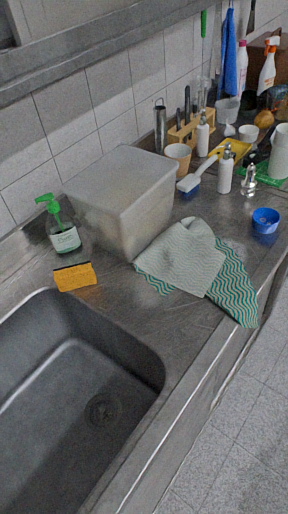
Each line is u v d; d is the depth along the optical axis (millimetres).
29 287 960
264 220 1055
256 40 1646
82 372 1082
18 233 989
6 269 1008
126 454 648
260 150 1241
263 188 1171
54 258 1031
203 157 1340
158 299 893
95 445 931
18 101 845
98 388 1041
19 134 886
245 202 1134
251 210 1103
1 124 834
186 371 748
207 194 1181
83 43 524
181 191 1192
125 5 569
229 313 831
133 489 609
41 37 473
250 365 1617
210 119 1456
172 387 729
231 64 1477
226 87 1556
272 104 1468
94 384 1051
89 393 1033
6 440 960
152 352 808
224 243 1009
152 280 937
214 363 759
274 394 1515
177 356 778
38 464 911
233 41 1418
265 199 1136
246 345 1503
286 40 1606
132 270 970
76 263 1008
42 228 1059
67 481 878
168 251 974
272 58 1526
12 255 1005
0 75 442
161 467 886
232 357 1302
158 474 894
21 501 858
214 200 1155
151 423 679
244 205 1124
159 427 673
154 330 830
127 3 570
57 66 504
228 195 1167
